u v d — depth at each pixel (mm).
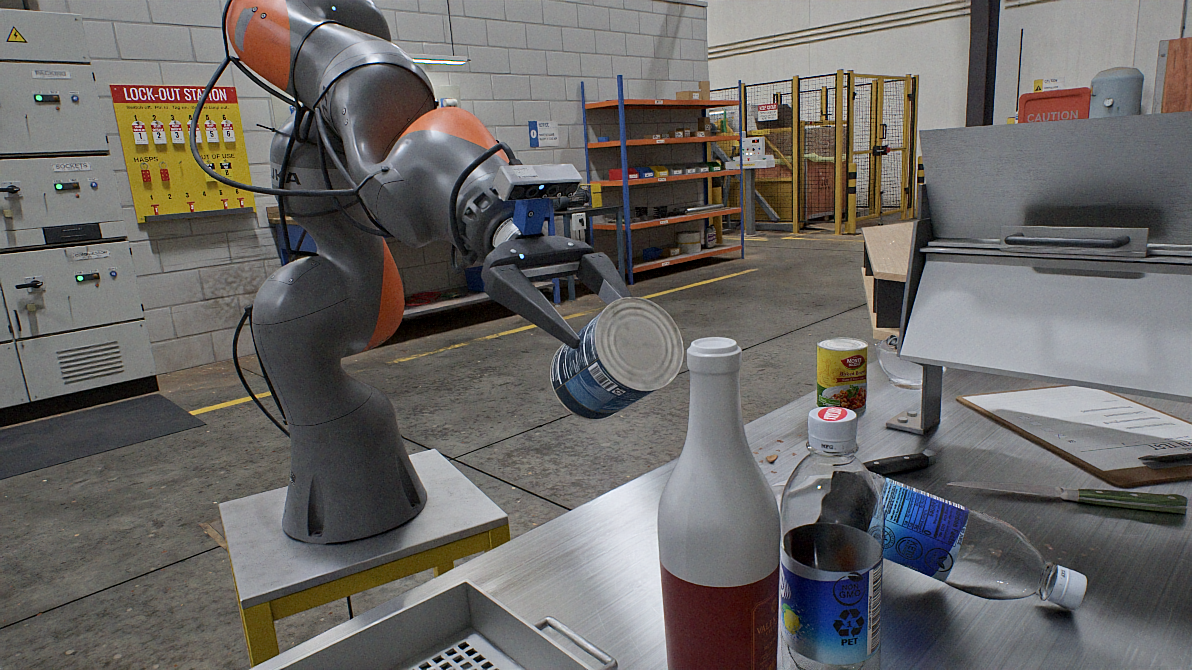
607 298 758
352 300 1156
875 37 12305
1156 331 765
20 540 2567
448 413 3608
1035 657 582
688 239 7631
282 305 1112
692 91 7325
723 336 4759
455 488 1356
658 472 964
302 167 1062
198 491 2881
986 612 640
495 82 6159
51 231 3847
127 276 4113
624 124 6553
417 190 795
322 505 1196
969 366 875
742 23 14011
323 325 1130
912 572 706
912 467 921
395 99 892
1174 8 9536
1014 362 843
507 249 733
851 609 508
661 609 674
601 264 774
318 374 1146
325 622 1985
